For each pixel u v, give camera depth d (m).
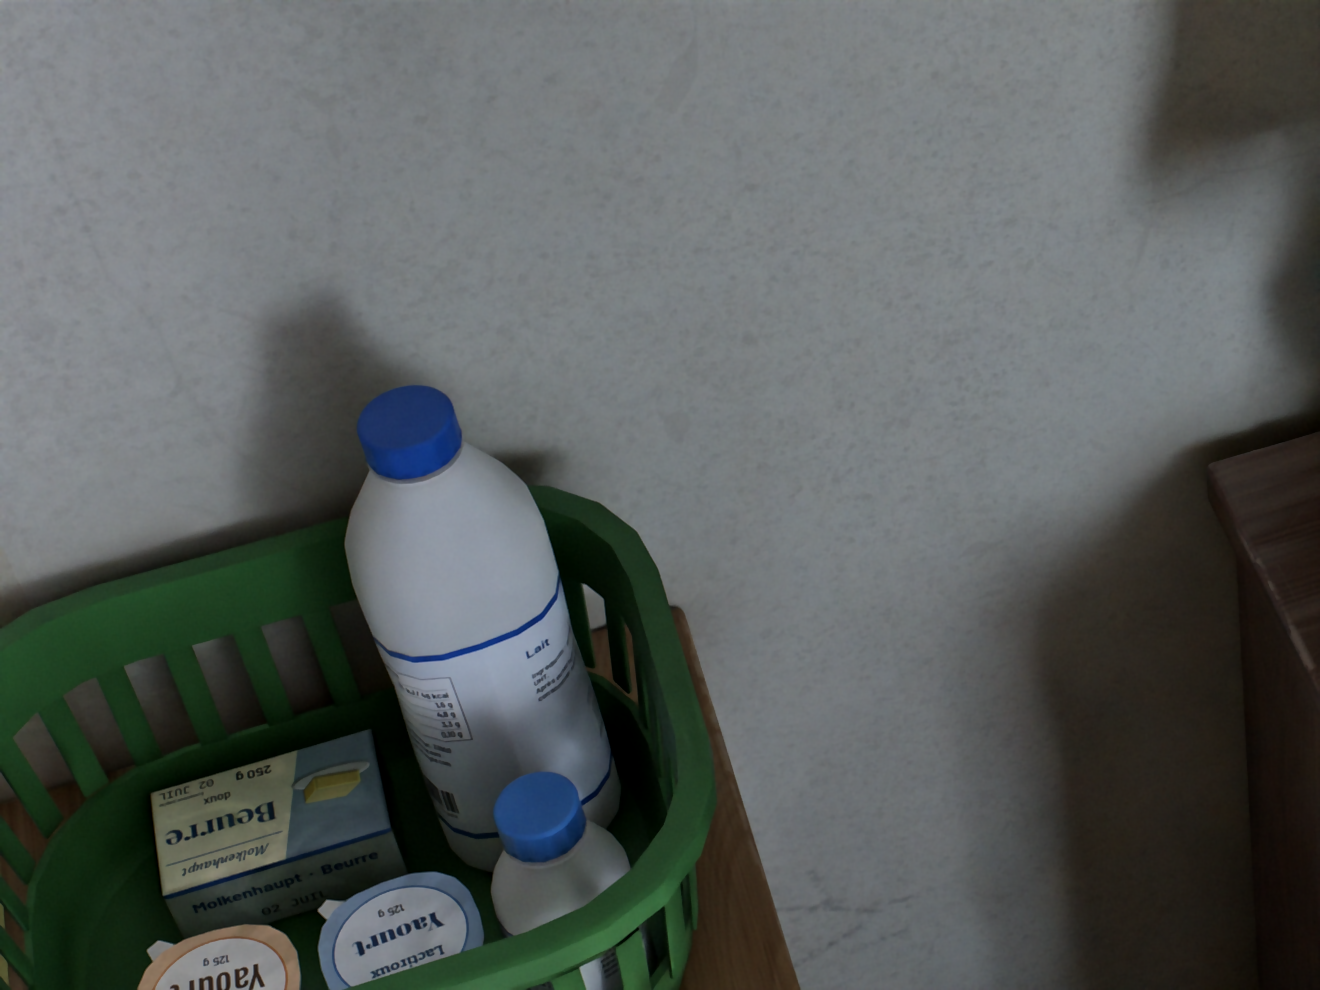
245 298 1.215
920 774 1.578
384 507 1.171
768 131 1.259
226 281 1.206
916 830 1.608
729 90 1.237
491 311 1.267
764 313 1.325
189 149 1.159
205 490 1.273
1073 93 1.308
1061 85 1.303
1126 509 1.501
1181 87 1.329
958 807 1.609
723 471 1.379
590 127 1.223
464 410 1.297
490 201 1.229
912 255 1.335
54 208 1.154
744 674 1.476
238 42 1.136
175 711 1.350
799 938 1.632
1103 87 1.312
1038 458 1.453
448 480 1.172
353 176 1.196
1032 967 1.733
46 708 1.266
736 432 1.366
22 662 1.245
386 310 1.246
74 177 1.148
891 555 1.459
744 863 1.310
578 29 1.190
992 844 1.642
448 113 1.193
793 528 1.421
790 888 1.600
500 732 1.242
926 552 1.467
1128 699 1.602
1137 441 1.471
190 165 1.164
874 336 1.359
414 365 1.270
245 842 1.269
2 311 1.176
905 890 1.639
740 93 1.240
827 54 1.244
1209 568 1.556
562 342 1.293
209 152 1.163
